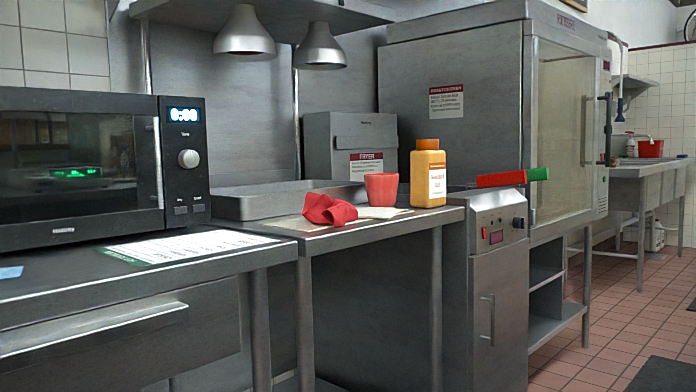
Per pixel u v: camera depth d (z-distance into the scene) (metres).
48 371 0.690
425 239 1.605
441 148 2.093
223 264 0.873
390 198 1.479
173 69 1.586
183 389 1.668
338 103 2.134
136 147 1.028
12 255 0.914
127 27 1.475
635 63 5.187
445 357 1.593
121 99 1.001
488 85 1.926
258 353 1.012
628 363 2.448
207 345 0.872
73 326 0.711
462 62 1.992
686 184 4.981
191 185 1.122
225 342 0.898
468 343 1.535
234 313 0.909
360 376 1.857
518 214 1.706
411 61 2.155
